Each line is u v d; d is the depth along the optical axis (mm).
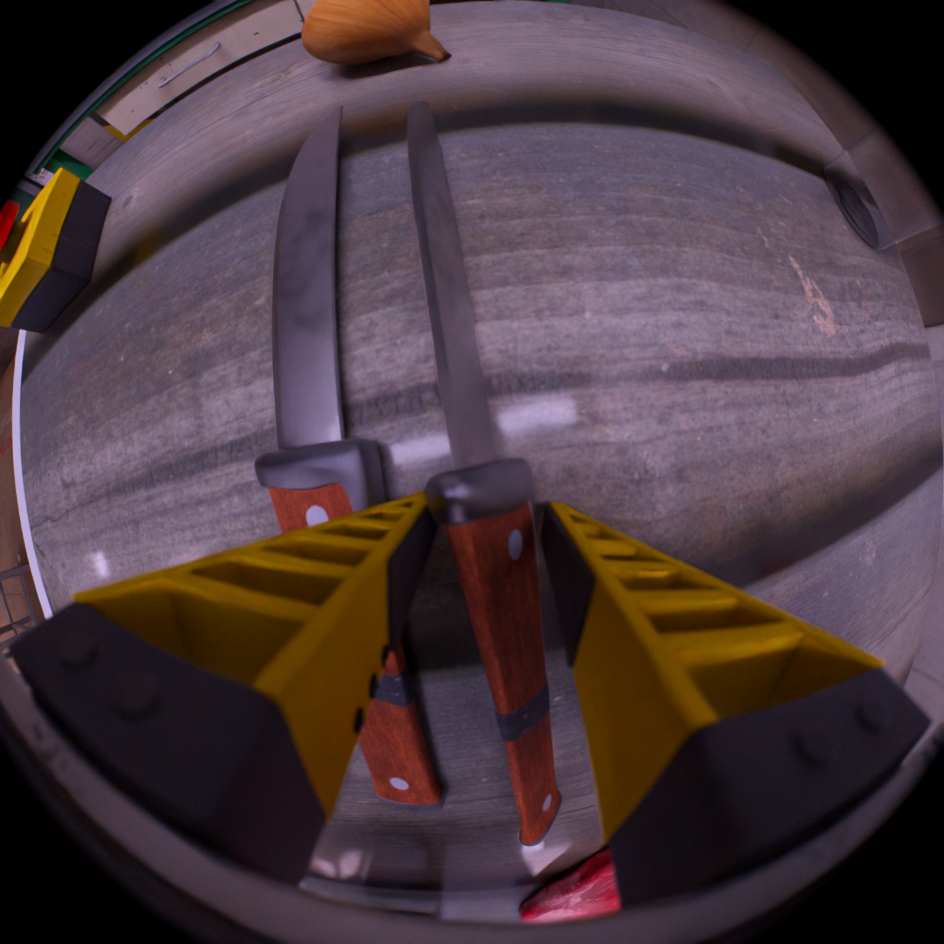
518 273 100
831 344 98
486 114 95
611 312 101
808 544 105
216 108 93
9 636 1175
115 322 103
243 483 107
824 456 102
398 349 103
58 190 51
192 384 105
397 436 105
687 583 51
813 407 101
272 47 430
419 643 109
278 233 92
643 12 254
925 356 94
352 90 94
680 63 85
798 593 106
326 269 91
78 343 104
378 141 97
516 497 83
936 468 99
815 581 106
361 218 100
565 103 93
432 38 76
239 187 98
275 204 99
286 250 92
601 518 105
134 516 109
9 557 1083
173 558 110
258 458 94
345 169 98
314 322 93
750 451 103
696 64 84
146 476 108
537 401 103
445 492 68
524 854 119
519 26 87
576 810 115
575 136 95
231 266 101
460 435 78
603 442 104
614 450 104
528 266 100
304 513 95
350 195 99
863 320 96
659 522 105
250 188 98
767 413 102
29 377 106
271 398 105
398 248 100
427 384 104
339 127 86
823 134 82
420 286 101
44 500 111
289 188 89
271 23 179
